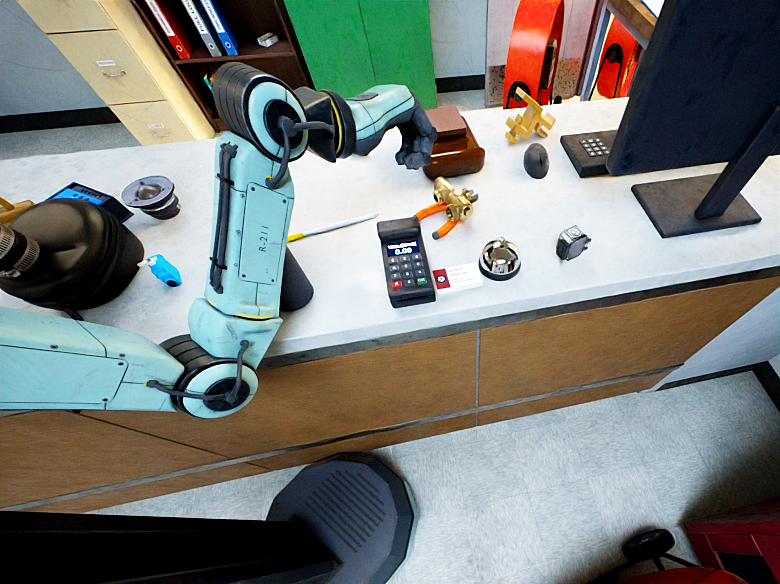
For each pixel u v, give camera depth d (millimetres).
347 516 1117
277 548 844
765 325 1162
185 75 2171
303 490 1150
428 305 554
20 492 945
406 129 491
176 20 2038
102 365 310
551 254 611
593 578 1288
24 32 2016
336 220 634
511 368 958
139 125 2075
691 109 460
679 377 1516
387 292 563
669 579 993
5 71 2135
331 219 635
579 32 2402
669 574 1078
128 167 685
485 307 562
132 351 327
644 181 709
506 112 810
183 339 408
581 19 2339
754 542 1007
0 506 1003
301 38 2022
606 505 1404
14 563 372
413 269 539
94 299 514
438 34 2450
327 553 1052
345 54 2131
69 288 482
